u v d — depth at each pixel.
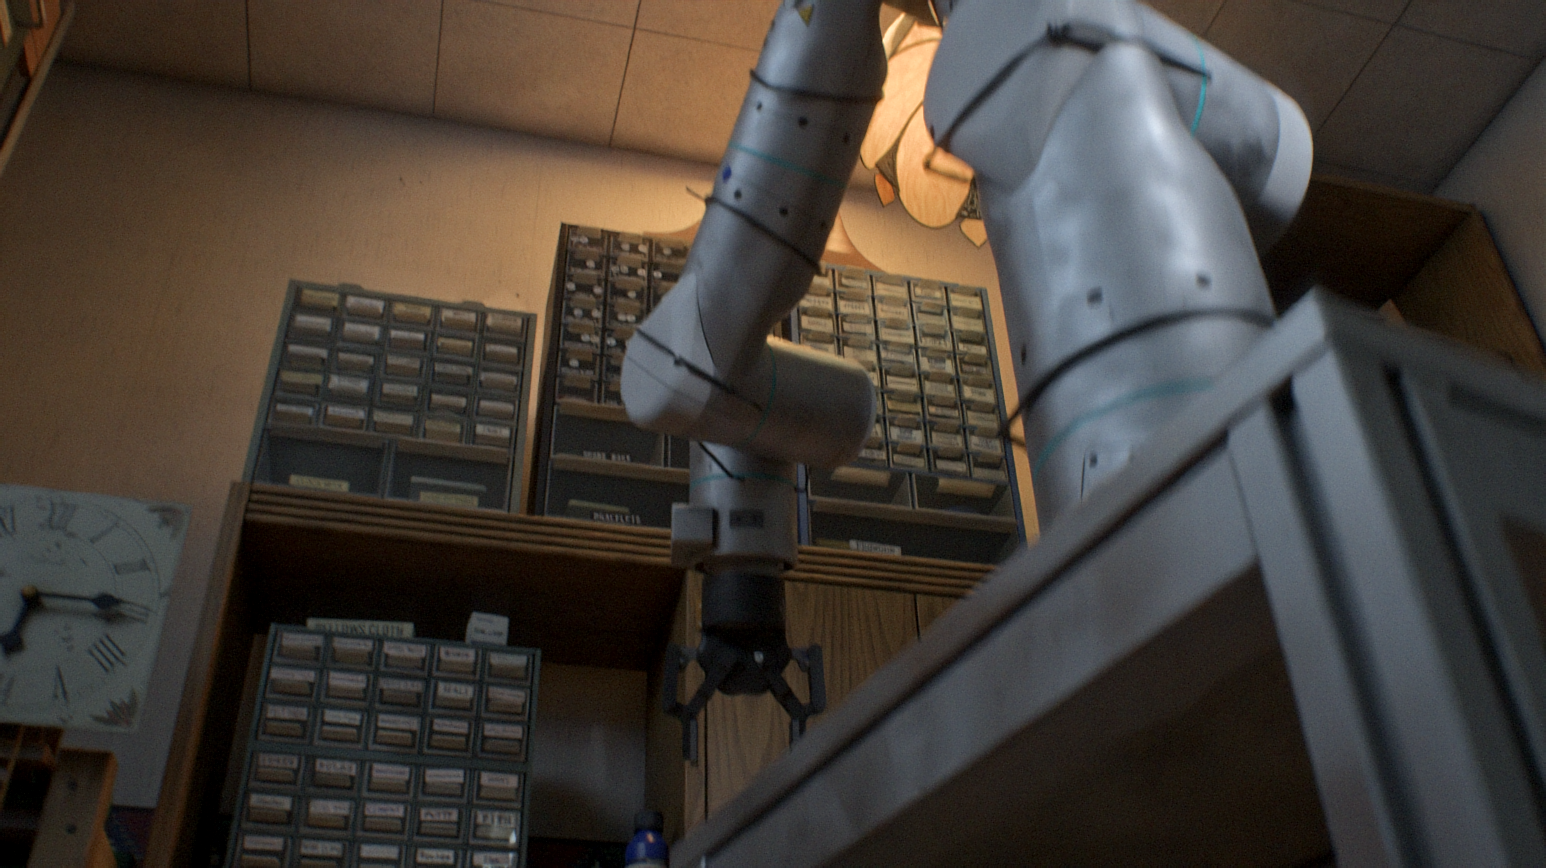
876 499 1.857
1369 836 0.280
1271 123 0.747
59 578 1.213
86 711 1.152
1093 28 0.676
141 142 2.161
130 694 1.170
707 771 1.467
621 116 2.365
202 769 1.416
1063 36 0.676
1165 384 0.564
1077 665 0.389
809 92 1.067
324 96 2.303
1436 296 2.471
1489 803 0.258
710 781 1.460
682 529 1.209
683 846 0.615
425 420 1.676
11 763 1.122
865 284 1.989
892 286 2.002
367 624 1.513
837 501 1.858
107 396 1.881
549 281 2.206
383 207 2.209
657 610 1.685
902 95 2.035
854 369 1.213
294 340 1.684
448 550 1.561
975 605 0.442
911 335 1.949
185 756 1.332
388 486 1.671
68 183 2.077
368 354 1.708
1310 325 0.333
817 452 1.194
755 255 1.093
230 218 2.117
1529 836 0.258
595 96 2.328
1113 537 0.393
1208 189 0.640
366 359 1.693
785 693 1.202
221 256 2.070
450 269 2.169
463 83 2.295
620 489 1.732
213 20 2.170
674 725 1.560
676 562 1.275
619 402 1.753
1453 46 2.293
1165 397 0.561
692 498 1.253
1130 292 0.596
